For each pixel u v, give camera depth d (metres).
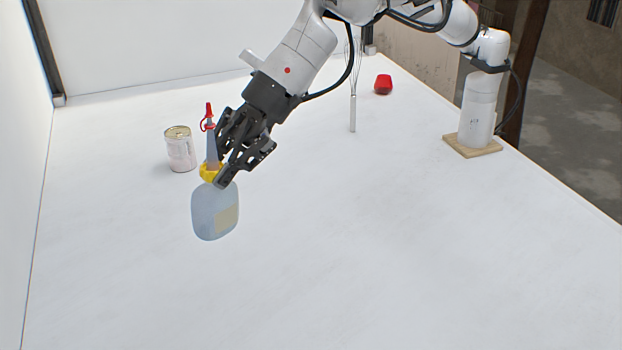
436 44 2.401
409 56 2.392
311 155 1.441
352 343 0.899
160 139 1.540
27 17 1.606
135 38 1.801
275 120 0.707
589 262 1.054
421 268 1.053
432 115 1.634
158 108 1.723
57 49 1.726
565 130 9.310
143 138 1.548
